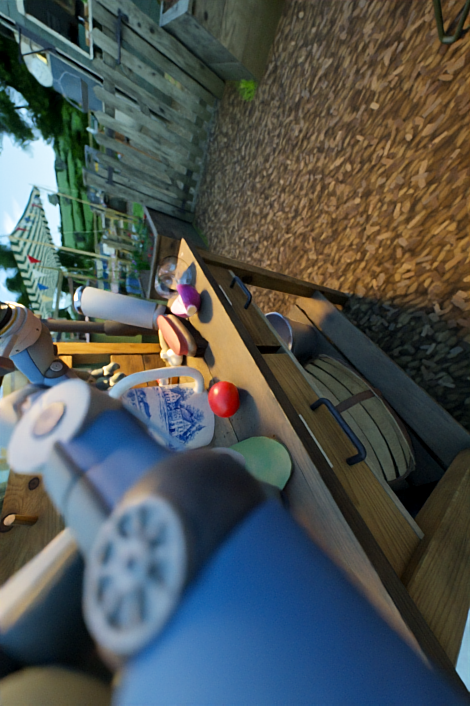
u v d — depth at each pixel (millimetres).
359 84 915
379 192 869
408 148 785
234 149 1737
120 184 2048
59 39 2313
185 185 2247
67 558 50
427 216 749
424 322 767
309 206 1157
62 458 51
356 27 917
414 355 797
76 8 3328
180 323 476
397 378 621
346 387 753
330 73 1024
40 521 375
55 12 3578
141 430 65
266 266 1473
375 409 648
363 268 936
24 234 4056
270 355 389
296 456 244
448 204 703
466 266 675
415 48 756
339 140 1002
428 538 249
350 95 951
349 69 949
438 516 284
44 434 59
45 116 15298
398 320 835
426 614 184
